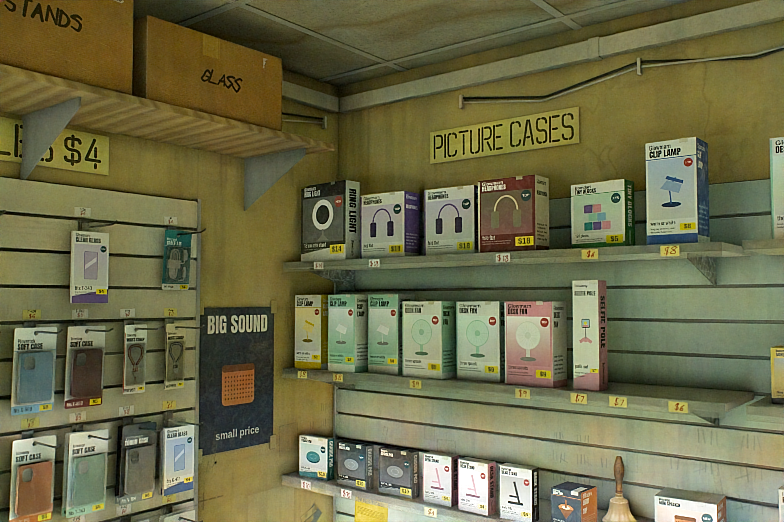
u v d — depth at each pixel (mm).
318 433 2463
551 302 1789
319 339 2260
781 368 1503
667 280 1840
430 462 1992
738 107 1770
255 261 2269
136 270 1925
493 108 2195
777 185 1496
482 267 2176
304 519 2401
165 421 1978
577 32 2036
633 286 1905
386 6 1882
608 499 1914
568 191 2036
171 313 2004
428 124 2342
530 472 1808
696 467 1782
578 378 1752
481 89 2223
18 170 1714
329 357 2222
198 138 1966
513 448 2091
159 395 1968
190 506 2035
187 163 2083
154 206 1973
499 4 1870
